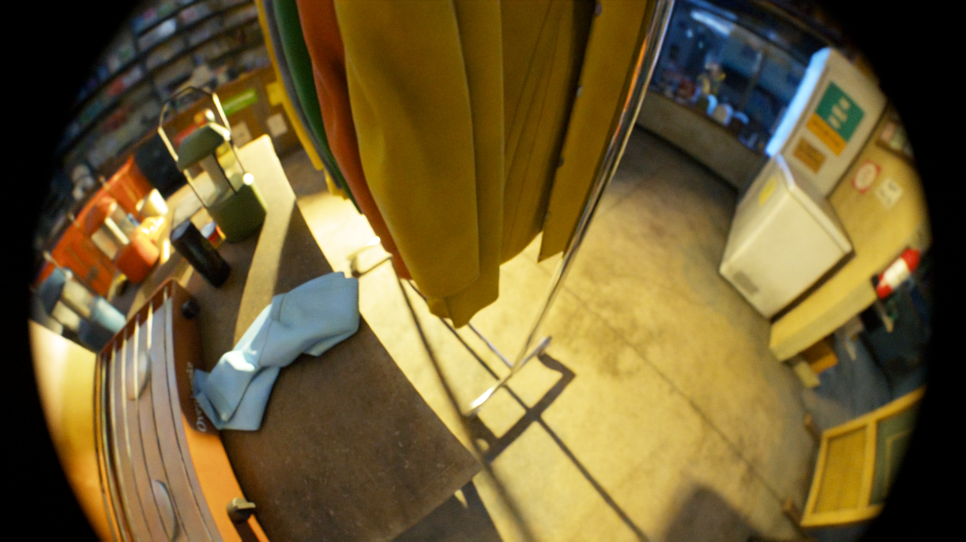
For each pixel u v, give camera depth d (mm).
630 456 894
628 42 254
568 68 255
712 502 730
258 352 264
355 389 281
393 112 152
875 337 972
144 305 234
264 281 354
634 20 223
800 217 811
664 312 1287
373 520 204
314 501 205
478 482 846
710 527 663
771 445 828
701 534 653
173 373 210
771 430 876
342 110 212
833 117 627
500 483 846
